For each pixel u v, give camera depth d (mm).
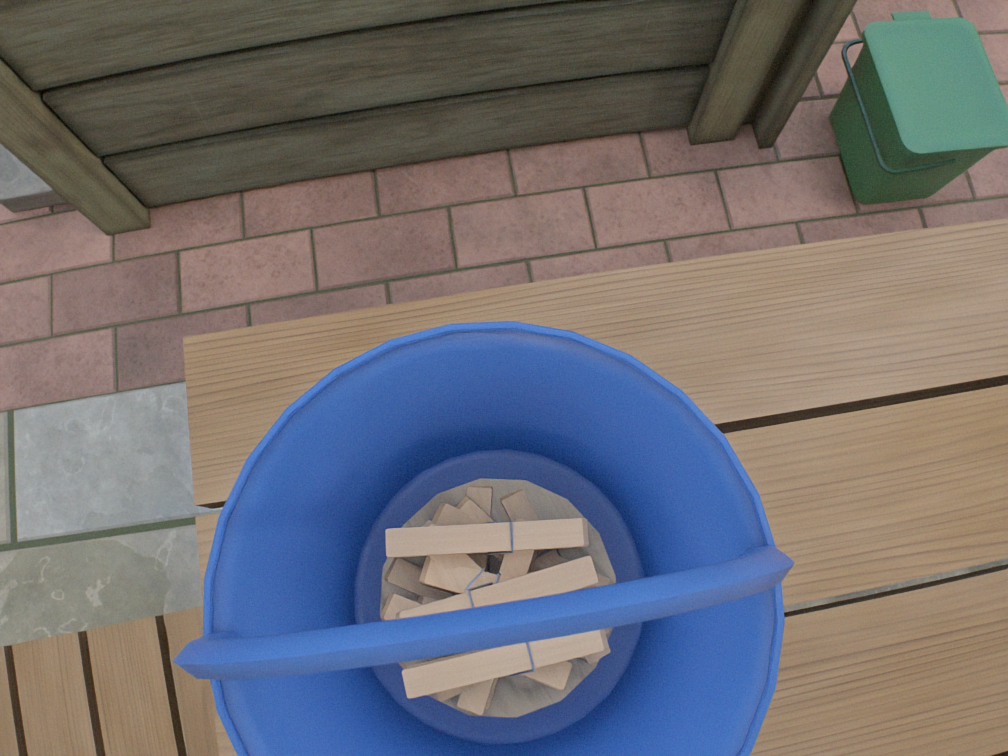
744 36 936
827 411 379
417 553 284
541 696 299
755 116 1179
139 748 587
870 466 351
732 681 232
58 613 1045
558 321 368
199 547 346
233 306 1145
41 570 1058
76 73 837
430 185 1181
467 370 263
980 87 995
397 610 293
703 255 1153
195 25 804
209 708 595
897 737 324
